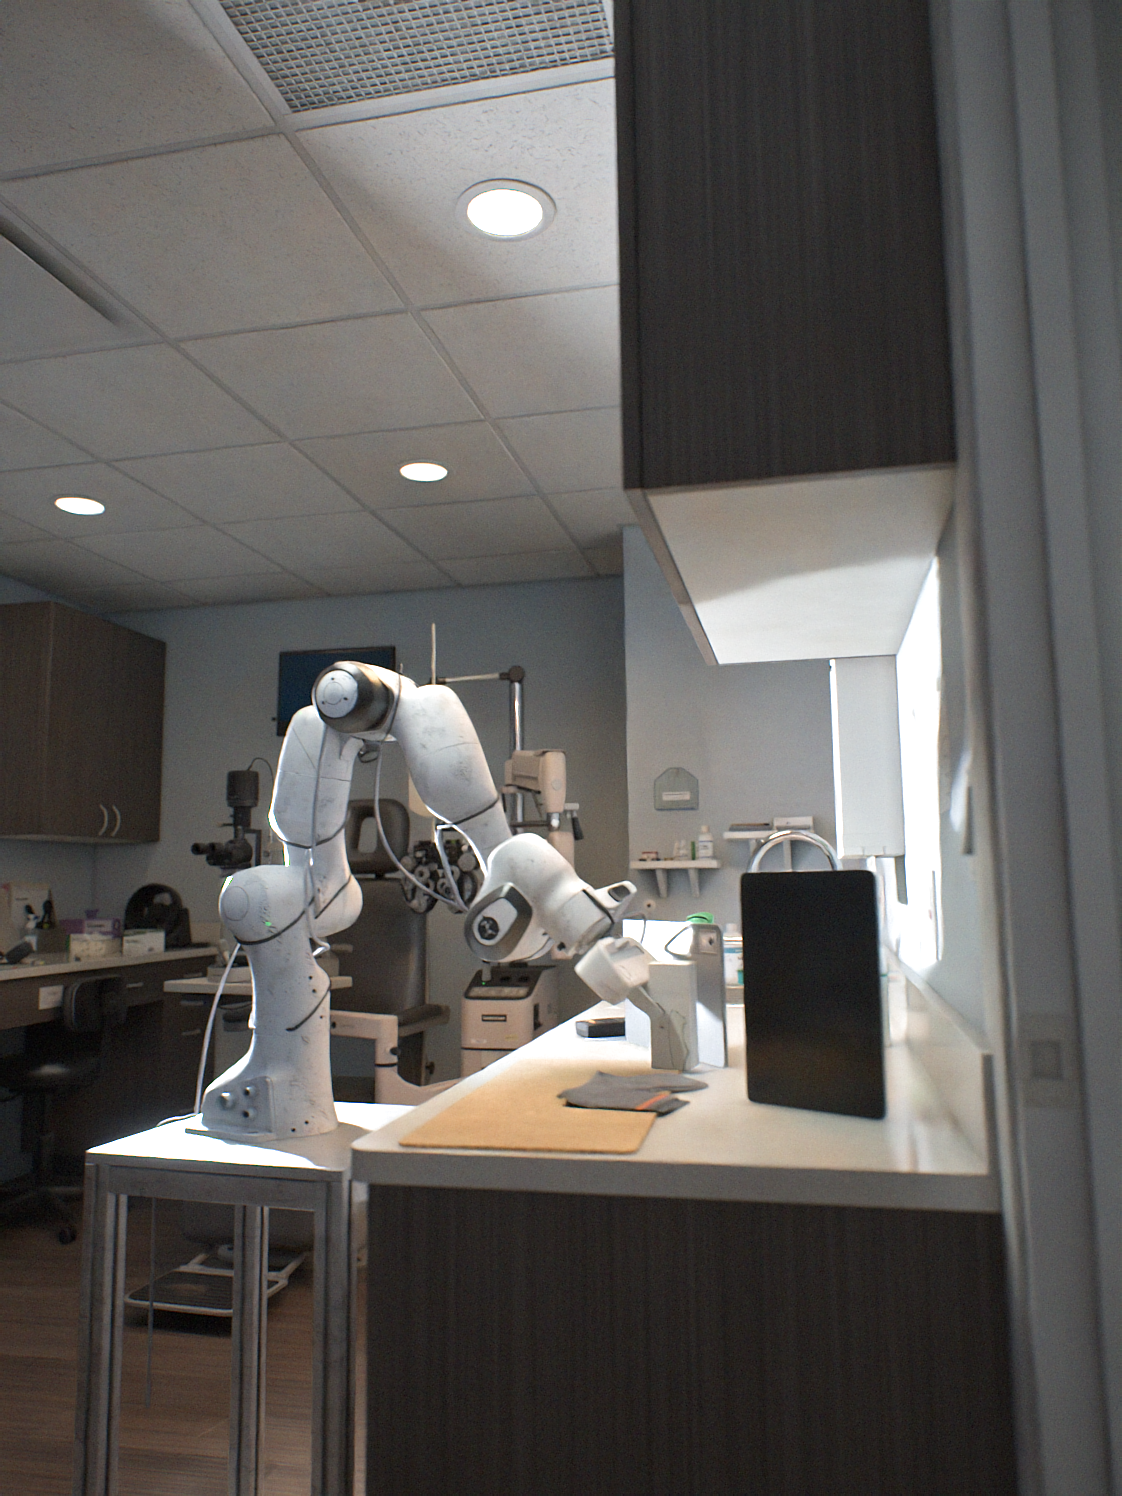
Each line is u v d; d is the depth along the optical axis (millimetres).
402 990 3779
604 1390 958
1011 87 975
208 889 4835
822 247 1039
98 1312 1463
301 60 1729
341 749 1638
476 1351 985
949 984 1306
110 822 4570
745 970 1242
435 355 2683
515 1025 3461
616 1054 1585
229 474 3433
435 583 4697
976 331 956
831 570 1328
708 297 1057
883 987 1633
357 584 4696
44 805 4180
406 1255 1009
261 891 1548
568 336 2600
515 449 3268
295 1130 1558
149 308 2448
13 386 2816
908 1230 921
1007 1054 898
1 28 1650
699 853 3646
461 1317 992
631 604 3937
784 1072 1198
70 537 4038
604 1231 974
